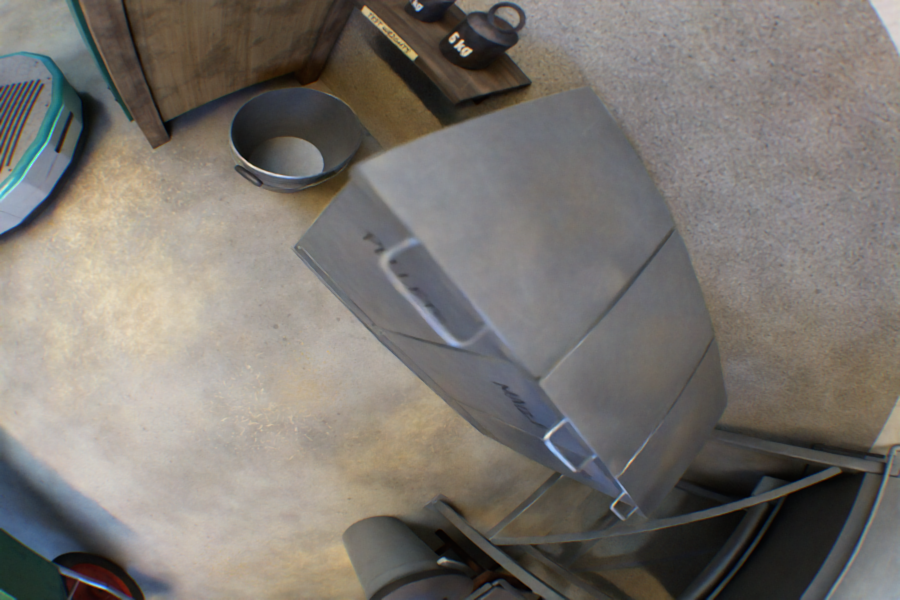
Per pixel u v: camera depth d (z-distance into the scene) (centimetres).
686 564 93.3
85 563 44.7
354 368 102.9
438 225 30.0
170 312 77.4
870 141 20.5
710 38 26.9
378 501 106.5
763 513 67.8
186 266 79.2
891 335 32.2
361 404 104.0
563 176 37.4
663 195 55.6
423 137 29.0
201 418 80.8
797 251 41.8
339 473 100.2
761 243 46.8
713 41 27.0
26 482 46.4
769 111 29.9
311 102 73.2
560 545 139.7
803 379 55.2
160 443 74.0
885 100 14.6
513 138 33.9
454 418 119.9
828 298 41.3
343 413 101.3
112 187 66.1
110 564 53.0
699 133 41.2
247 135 73.9
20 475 45.7
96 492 60.3
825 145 26.8
